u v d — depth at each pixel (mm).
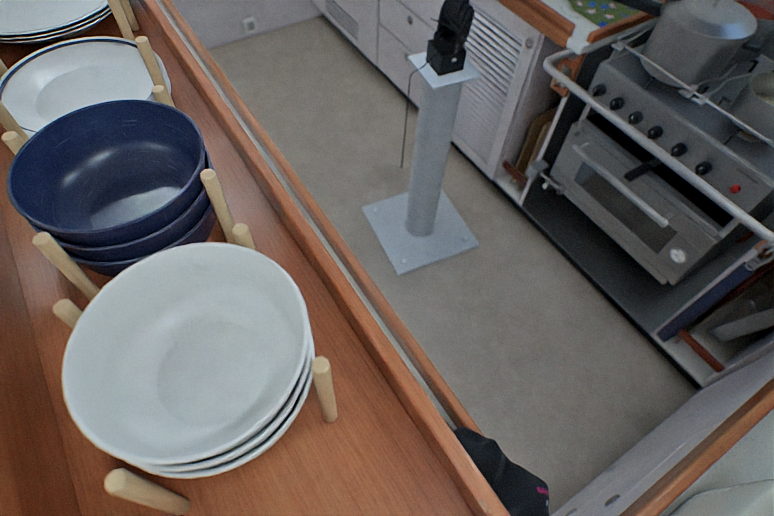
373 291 931
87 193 433
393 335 918
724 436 803
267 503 347
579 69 1583
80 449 362
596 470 1649
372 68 2865
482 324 1944
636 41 1656
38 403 356
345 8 2716
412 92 2499
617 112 1509
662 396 1805
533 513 716
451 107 1580
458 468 333
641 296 1926
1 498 261
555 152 1950
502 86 1918
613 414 1760
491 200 2318
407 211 2094
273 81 2760
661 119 1394
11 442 297
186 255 346
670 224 1522
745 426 812
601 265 2003
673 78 1319
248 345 363
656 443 1341
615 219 1706
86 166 438
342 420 381
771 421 859
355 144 2497
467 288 2036
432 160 1767
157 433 315
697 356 1774
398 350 907
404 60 2431
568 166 1787
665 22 1284
